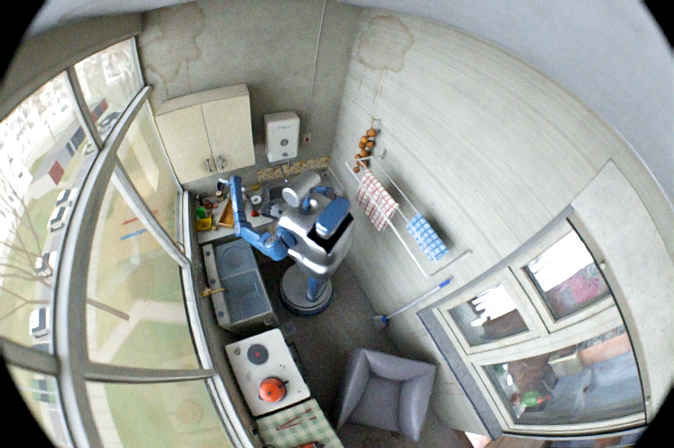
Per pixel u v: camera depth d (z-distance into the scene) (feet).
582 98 1.168
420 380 4.430
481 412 3.368
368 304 7.818
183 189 5.284
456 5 1.020
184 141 3.570
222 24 2.710
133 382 1.009
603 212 1.289
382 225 4.335
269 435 2.714
